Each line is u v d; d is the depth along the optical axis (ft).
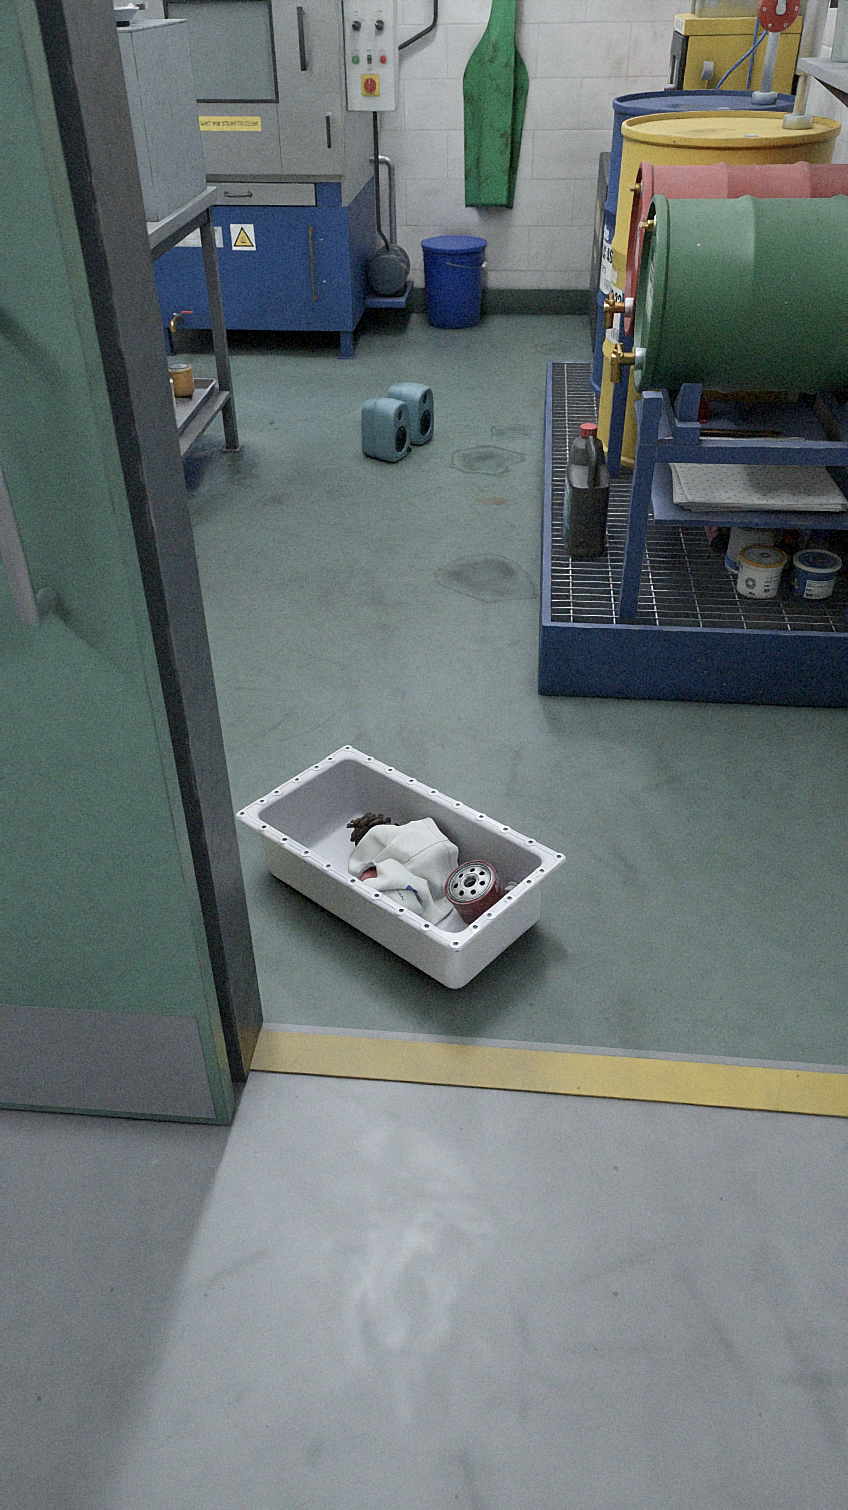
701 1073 5.751
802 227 7.099
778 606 8.631
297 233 15.257
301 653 9.333
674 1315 4.756
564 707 8.605
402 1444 4.363
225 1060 5.347
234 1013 5.435
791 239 7.080
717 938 6.559
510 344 16.711
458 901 6.418
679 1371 4.572
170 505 4.075
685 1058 5.850
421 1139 5.468
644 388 7.768
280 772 7.961
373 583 10.369
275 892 6.932
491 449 13.163
